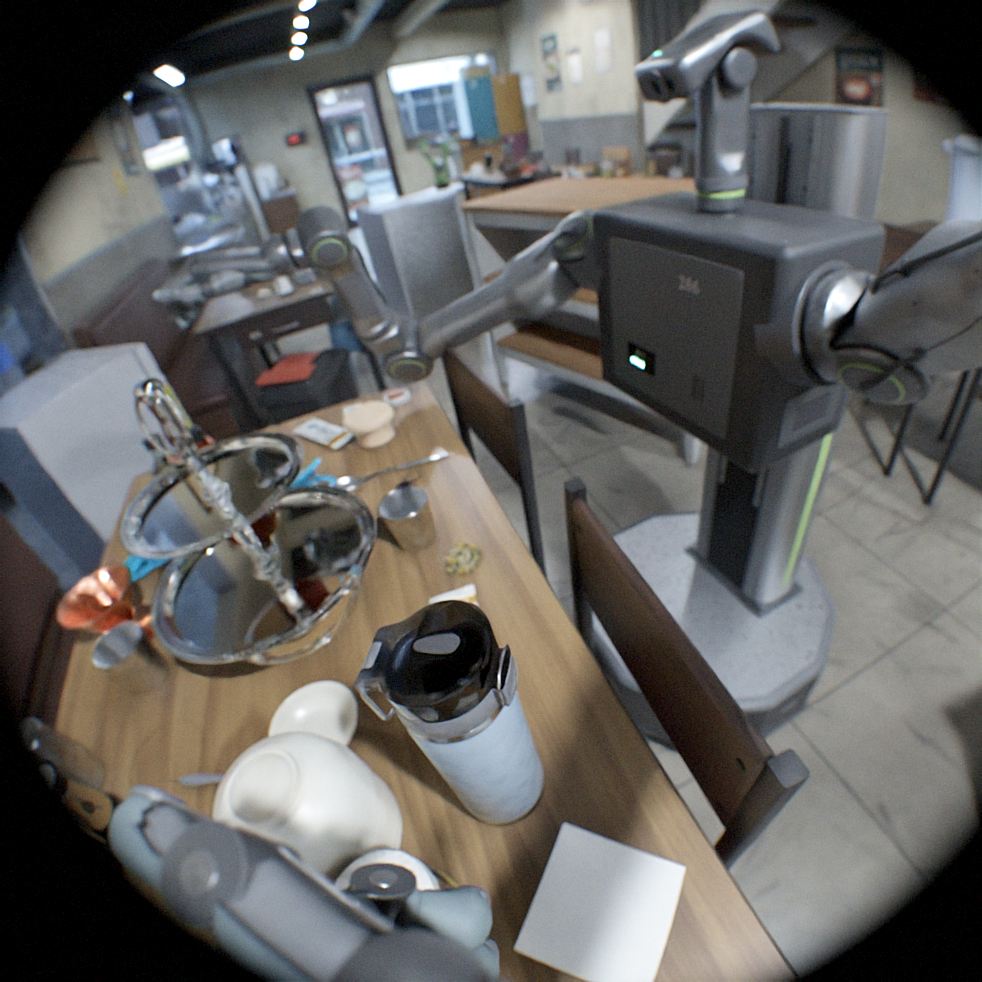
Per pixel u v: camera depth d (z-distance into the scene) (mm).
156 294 635
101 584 654
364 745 505
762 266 488
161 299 640
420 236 2802
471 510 779
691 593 1142
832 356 477
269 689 572
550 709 512
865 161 539
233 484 548
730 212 585
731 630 1052
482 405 885
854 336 446
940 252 310
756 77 3453
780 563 984
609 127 4045
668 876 352
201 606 579
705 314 590
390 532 765
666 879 351
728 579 1134
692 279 585
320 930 65
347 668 584
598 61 3773
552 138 4965
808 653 980
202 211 5344
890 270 367
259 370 3001
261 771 356
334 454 968
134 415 1378
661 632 432
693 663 395
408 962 58
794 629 1028
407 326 996
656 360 717
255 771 356
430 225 2806
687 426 716
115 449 1330
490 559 691
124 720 553
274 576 604
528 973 334
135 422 1383
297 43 5650
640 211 655
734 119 524
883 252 1367
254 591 588
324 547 633
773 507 906
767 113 595
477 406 922
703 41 445
